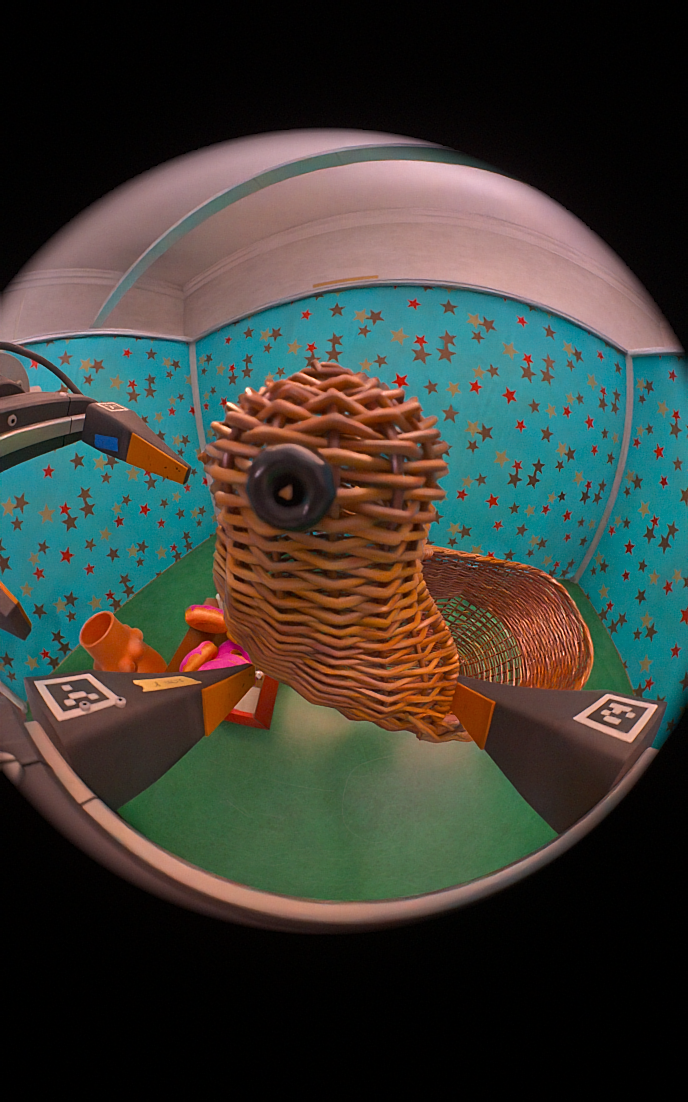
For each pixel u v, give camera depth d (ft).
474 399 1.450
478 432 1.577
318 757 0.816
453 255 1.473
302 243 2.079
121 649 0.797
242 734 0.912
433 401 1.606
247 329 1.725
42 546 0.878
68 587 1.137
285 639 0.175
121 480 1.668
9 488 0.495
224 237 1.585
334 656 0.172
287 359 1.817
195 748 0.766
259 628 0.197
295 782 0.675
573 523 1.463
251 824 0.411
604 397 0.723
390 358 1.539
